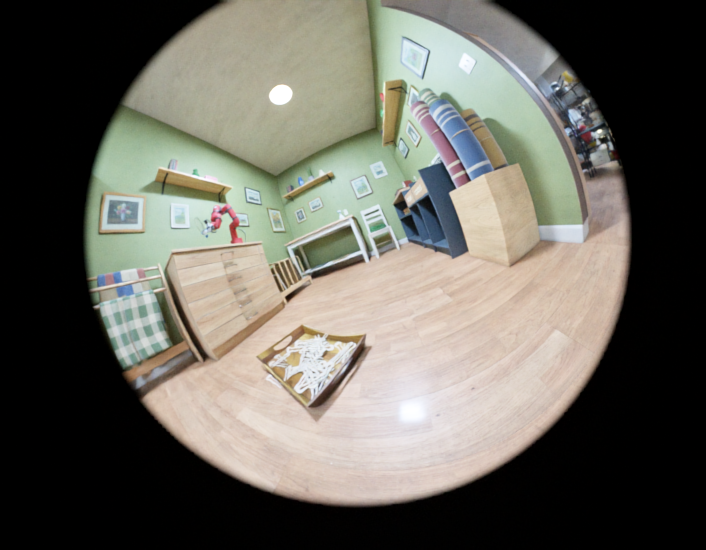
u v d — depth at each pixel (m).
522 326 0.197
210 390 0.192
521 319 0.219
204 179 1.039
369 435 0.120
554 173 0.238
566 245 0.232
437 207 1.000
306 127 2.136
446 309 0.510
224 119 1.077
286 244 2.597
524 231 0.460
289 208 3.172
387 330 0.555
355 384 0.306
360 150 2.892
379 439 0.104
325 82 1.312
